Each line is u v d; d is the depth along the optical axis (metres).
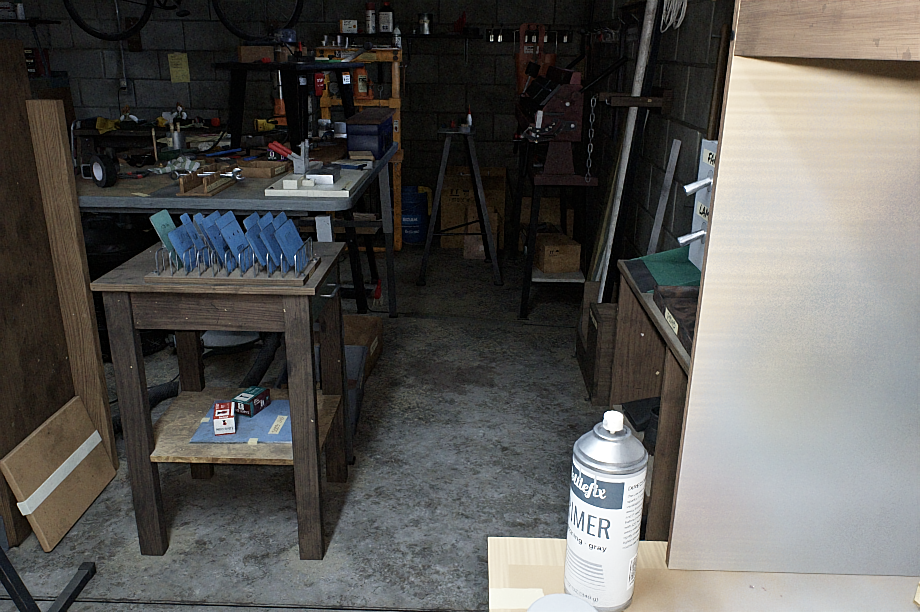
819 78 0.587
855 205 0.619
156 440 2.039
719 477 0.706
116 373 1.886
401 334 3.681
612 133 3.810
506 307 4.086
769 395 0.677
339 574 2.002
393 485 2.412
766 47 0.517
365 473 2.477
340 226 3.757
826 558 0.732
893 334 0.655
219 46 5.314
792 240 0.630
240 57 2.946
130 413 1.922
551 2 5.161
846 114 0.596
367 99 4.828
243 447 2.010
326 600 1.907
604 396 2.956
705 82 2.393
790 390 0.675
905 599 0.706
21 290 2.072
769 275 0.641
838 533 0.723
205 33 5.288
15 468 2.009
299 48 3.339
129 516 2.235
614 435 0.653
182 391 2.329
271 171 2.578
